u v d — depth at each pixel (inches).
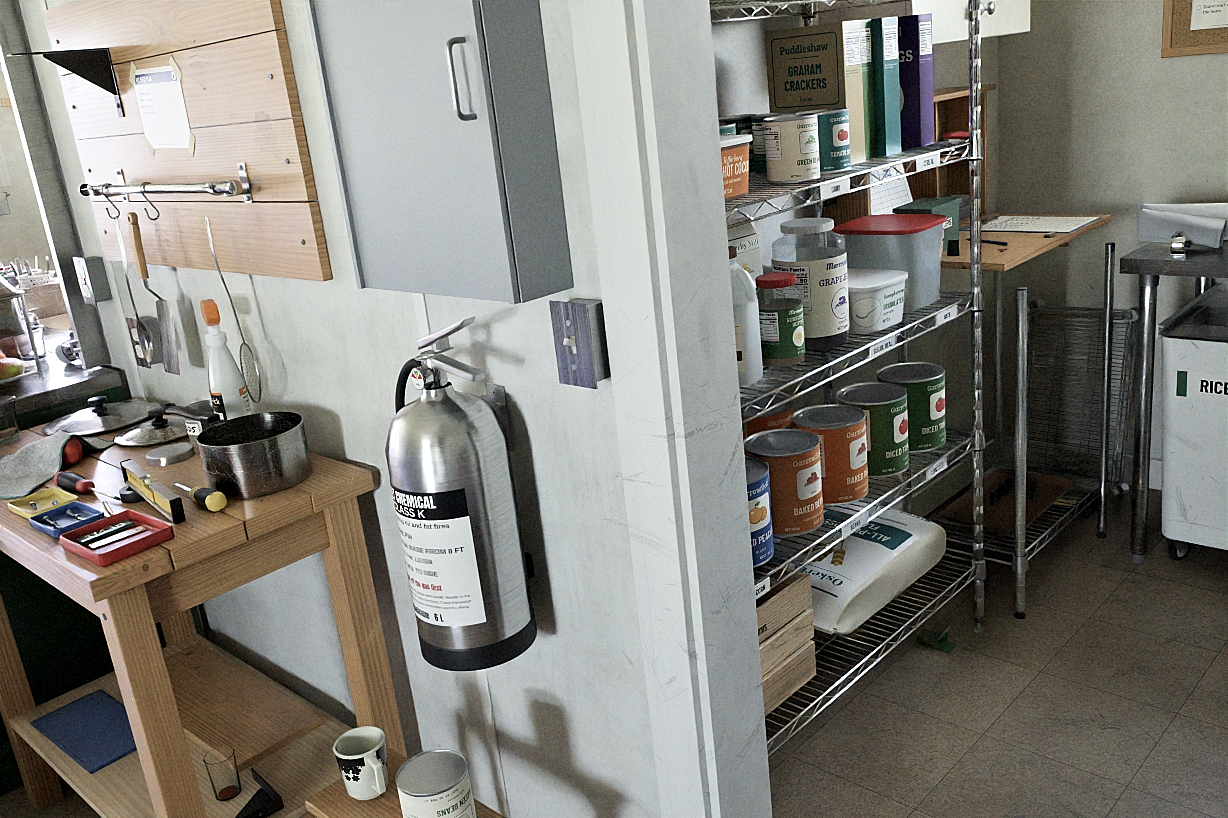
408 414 59.46
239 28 70.17
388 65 55.37
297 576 90.56
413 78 54.26
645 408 54.30
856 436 88.94
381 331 70.43
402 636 80.71
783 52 87.32
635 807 66.17
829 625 93.52
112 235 94.70
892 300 89.57
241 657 105.02
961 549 126.81
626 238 51.77
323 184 70.12
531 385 61.17
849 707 99.25
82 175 97.52
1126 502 133.95
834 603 94.58
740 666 60.14
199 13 73.16
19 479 81.02
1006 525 115.34
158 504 71.41
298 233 72.55
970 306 98.90
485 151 52.06
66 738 90.40
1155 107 124.24
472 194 53.70
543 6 51.98
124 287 98.33
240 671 96.96
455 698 77.85
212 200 79.75
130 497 73.89
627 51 48.36
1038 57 131.63
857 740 94.45
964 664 103.86
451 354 65.72
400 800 58.97
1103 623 108.08
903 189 115.82
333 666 90.81
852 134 85.90
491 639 61.64
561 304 54.72
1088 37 127.03
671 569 56.50
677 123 50.40
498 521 60.45
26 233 315.99
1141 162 126.99
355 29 56.42
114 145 88.92
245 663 99.70
